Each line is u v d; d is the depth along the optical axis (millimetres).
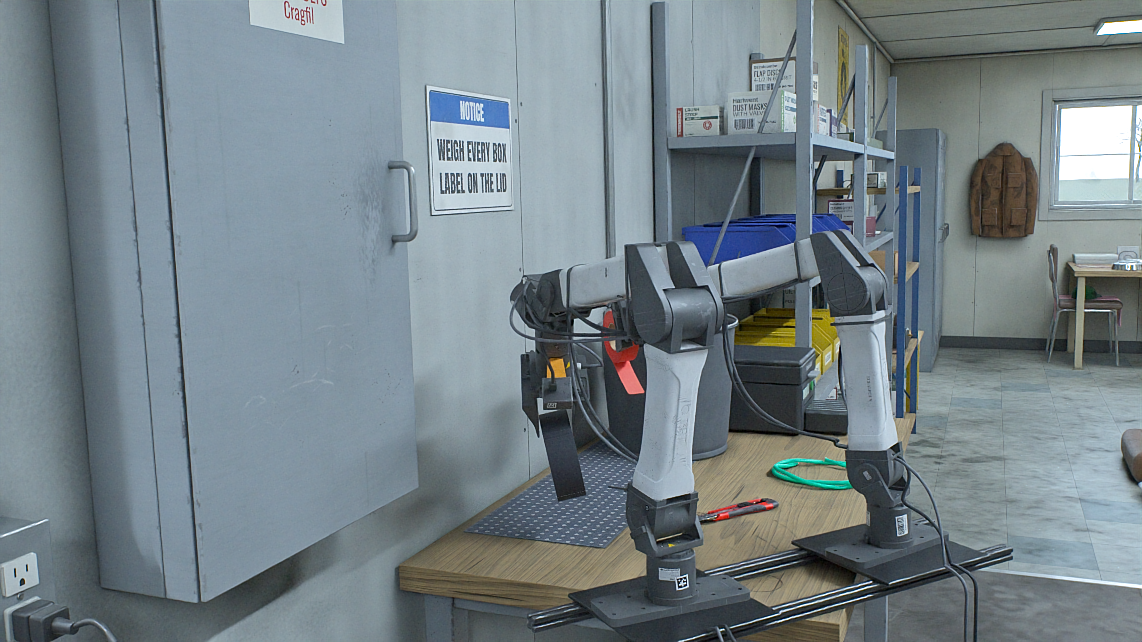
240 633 1224
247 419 1024
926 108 8576
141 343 961
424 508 1620
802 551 1496
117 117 937
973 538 4103
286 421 1081
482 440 1801
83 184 963
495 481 1853
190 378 949
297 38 1081
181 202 933
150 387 964
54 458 973
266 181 1041
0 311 915
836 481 1858
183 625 1136
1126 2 6045
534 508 1789
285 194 1070
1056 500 4556
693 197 3035
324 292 1137
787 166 4411
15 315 930
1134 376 7298
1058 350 8434
